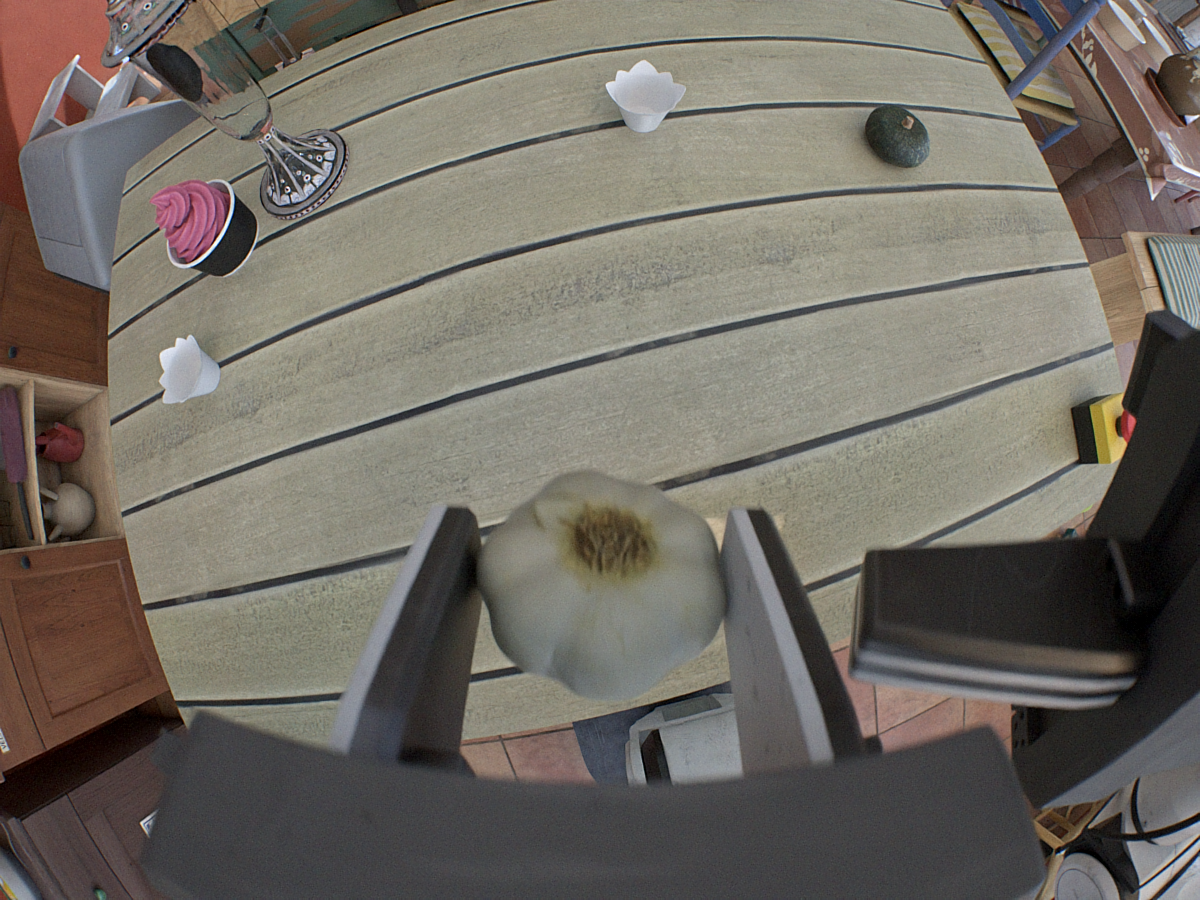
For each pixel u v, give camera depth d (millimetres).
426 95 417
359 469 402
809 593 404
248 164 412
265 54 470
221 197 348
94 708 700
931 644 66
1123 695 50
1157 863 76
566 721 397
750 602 83
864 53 429
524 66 420
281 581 397
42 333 756
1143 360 108
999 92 434
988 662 61
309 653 395
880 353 413
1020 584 67
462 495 403
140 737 876
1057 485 412
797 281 414
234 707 390
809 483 408
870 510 408
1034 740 85
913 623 69
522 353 408
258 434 402
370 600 398
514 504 403
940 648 65
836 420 410
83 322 938
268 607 395
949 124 427
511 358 408
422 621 71
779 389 410
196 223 321
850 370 412
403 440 404
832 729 53
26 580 610
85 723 645
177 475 398
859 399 411
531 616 84
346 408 404
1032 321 419
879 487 408
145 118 435
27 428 719
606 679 82
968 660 63
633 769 519
